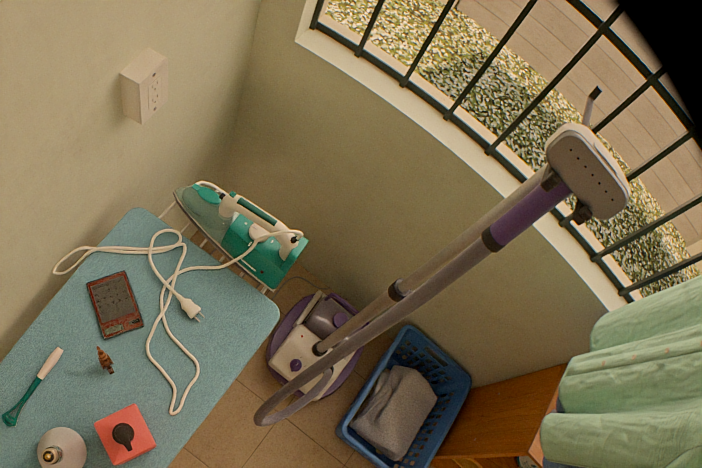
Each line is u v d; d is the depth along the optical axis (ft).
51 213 2.964
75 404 3.303
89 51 2.082
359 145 3.785
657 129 5.943
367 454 5.256
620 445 2.003
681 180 6.196
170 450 3.260
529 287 3.557
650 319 2.225
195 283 3.413
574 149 1.220
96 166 3.019
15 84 1.857
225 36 3.065
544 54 7.110
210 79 3.429
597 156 1.164
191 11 2.478
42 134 2.299
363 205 4.449
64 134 2.461
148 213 3.487
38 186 2.621
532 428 3.819
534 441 3.695
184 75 3.053
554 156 1.305
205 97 3.610
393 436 5.456
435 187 3.543
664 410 1.785
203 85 3.413
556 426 2.689
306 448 6.048
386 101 3.151
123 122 2.886
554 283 3.266
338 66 3.182
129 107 2.698
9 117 1.992
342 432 5.301
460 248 2.535
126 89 2.539
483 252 1.967
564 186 1.416
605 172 1.176
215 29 2.874
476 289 4.170
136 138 3.191
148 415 3.292
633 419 1.960
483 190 3.160
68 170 2.769
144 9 2.135
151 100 2.659
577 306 3.213
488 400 5.008
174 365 3.336
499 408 4.654
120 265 3.433
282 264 3.156
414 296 2.496
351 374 6.173
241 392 6.146
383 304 3.666
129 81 2.448
